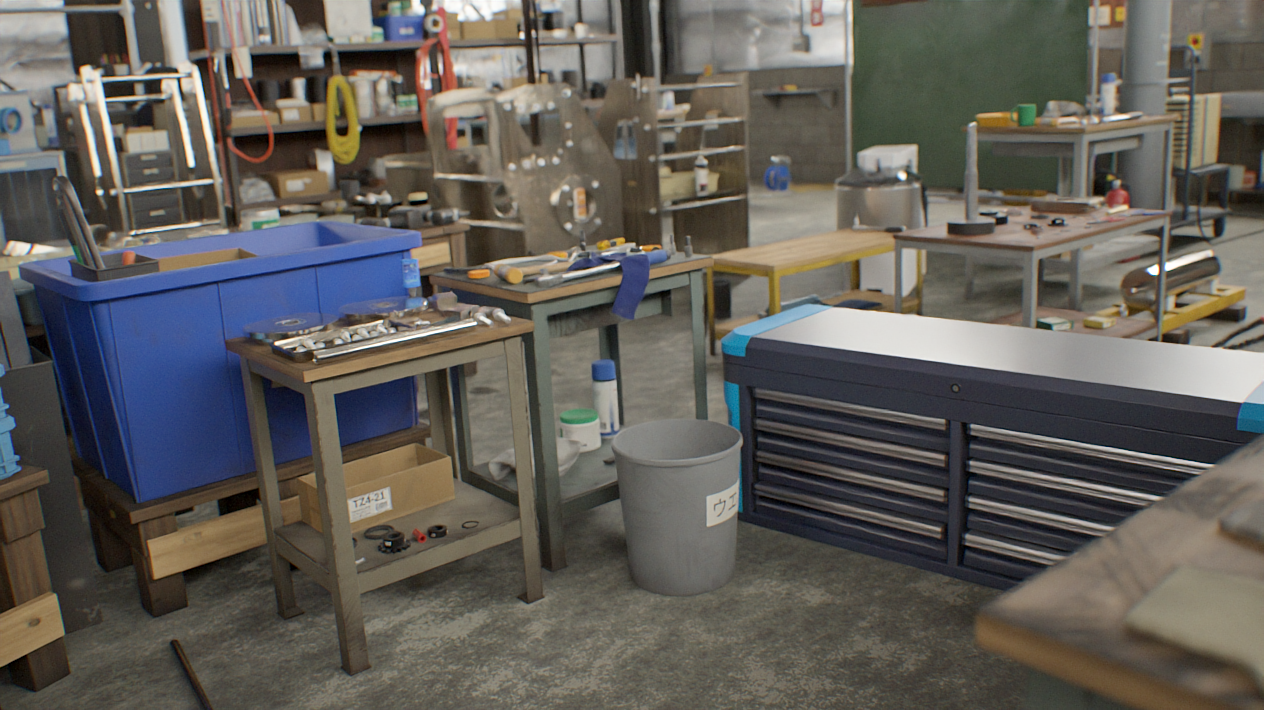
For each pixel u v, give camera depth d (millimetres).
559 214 5349
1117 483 2158
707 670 2112
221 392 2464
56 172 6026
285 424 2588
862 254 4467
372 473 2535
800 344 2594
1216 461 1994
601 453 2893
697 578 2412
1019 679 2009
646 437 2587
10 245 4192
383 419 2769
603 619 2340
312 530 2378
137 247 2777
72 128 9034
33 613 2112
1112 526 2172
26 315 2694
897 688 2007
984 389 2277
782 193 10430
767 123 11613
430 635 2313
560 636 2277
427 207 4327
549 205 5332
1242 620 589
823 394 2553
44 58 8864
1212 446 1993
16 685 2191
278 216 4091
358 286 2643
